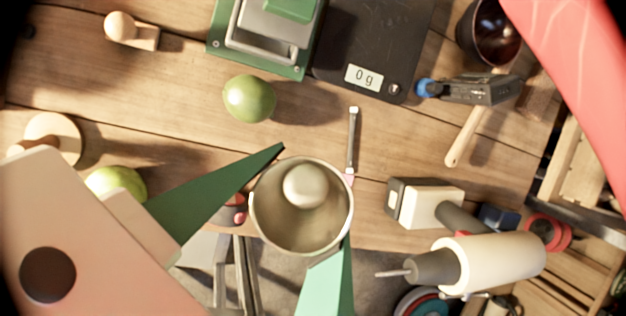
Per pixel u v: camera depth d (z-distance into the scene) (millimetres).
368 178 514
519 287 1943
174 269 1380
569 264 1662
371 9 411
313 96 440
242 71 400
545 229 1584
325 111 453
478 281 286
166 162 403
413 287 1886
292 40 283
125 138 377
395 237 567
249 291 634
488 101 402
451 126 534
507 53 460
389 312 1917
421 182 499
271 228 146
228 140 421
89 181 323
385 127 493
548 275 1699
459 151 506
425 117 511
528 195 713
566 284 1580
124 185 333
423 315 1809
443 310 1860
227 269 1466
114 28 278
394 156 514
